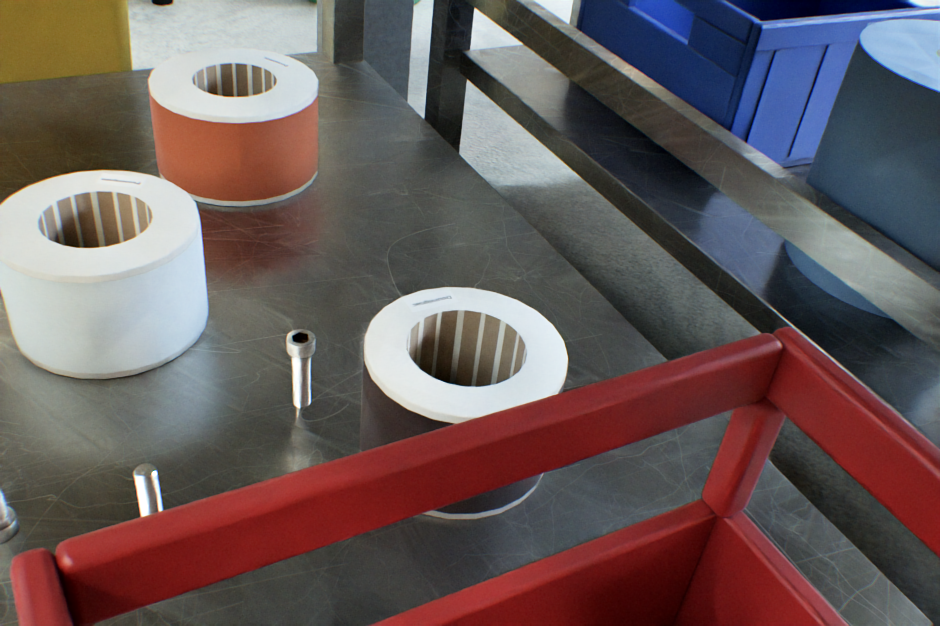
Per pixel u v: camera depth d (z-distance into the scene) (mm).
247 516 260
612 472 630
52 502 565
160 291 634
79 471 586
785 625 381
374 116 1020
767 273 845
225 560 267
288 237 816
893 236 767
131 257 618
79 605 250
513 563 562
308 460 612
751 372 343
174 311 654
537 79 1143
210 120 794
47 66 1196
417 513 298
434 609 350
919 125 716
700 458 648
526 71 1159
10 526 536
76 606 250
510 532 580
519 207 1290
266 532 268
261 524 265
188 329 678
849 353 761
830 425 335
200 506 258
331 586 536
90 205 683
